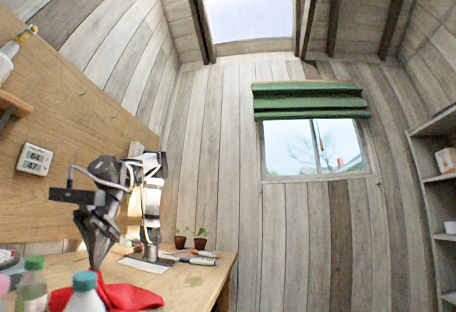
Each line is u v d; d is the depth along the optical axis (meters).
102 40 0.623
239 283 0.792
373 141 0.909
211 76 1.379
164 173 0.635
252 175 1.011
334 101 0.989
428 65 0.780
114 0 0.636
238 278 0.805
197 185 1.060
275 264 0.797
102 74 0.659
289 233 0.846
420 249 0.597
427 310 0.459
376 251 0.679
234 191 0.998
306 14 0.892
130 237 0.805
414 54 0.883
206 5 1.123
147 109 1.056
